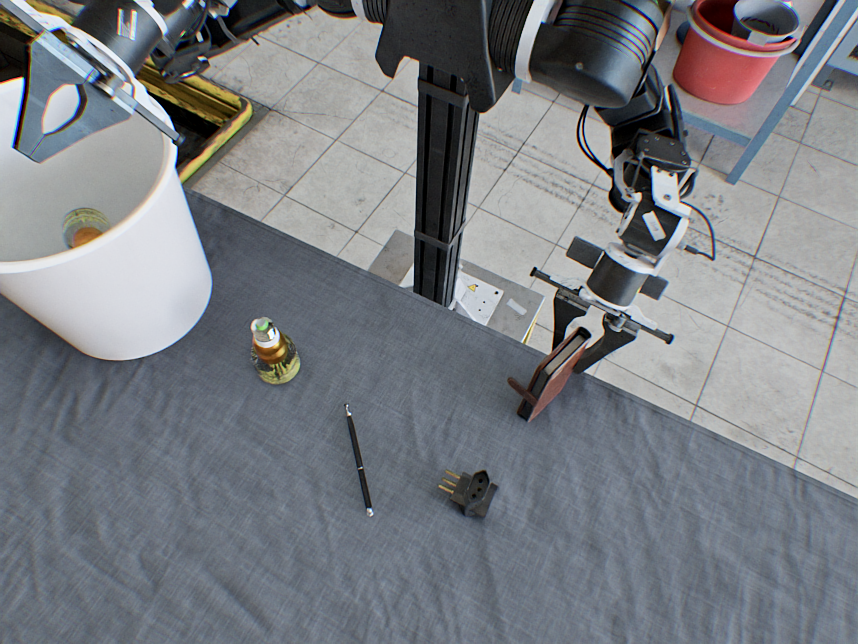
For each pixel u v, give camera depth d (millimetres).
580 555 722
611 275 670
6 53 3559
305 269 902
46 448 760
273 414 792
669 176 660
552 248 1940
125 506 730
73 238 807
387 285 894
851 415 1701
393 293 887
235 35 702
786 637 688
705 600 703
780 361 1775
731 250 1962
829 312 1862
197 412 790
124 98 523
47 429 772
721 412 1691
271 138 2124
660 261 662
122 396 797
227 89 2233
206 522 725
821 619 698
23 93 492
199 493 741
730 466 781
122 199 862
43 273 608
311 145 2115
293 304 872
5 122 714
